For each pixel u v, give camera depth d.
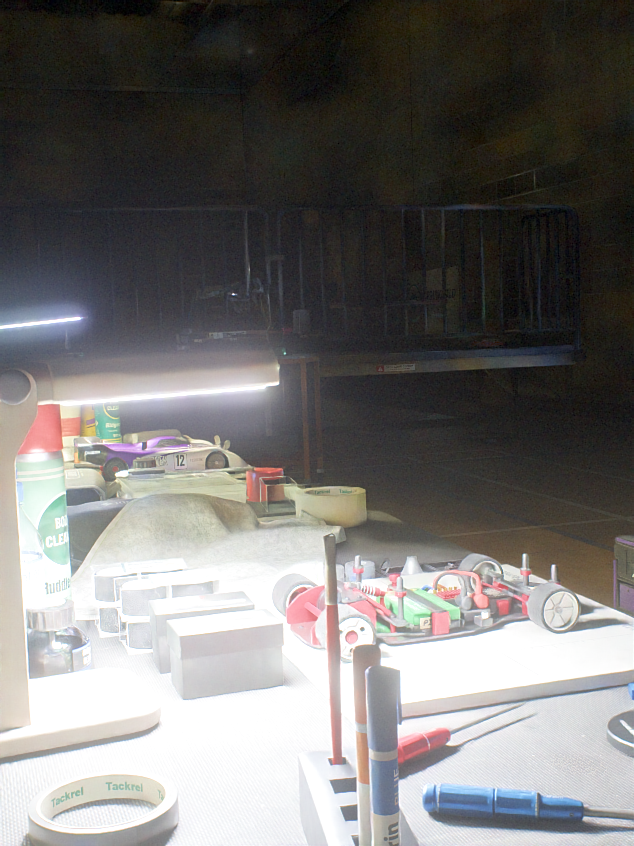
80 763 0.776
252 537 1.420
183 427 11.605
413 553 1.430
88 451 2.161
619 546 2.702
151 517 1.416
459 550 1.438
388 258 16.083
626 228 10.287
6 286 22.446
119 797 0.717
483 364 8.342
